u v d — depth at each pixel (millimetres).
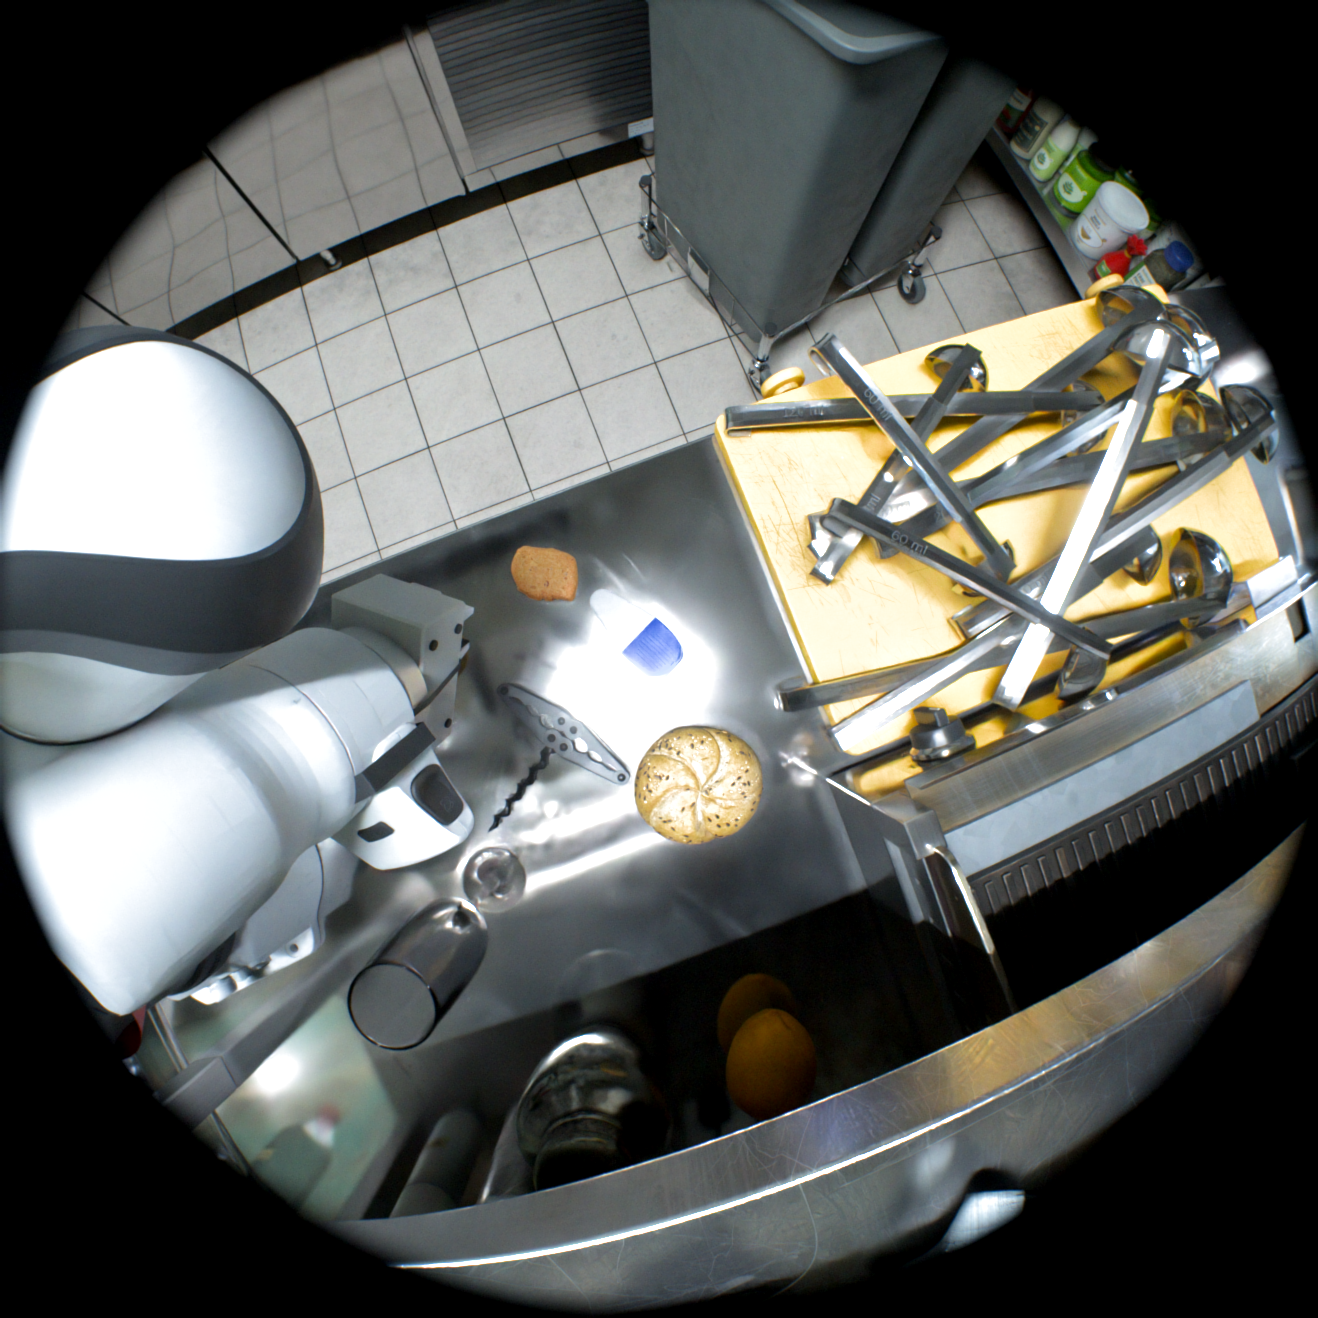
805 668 522
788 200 865
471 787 516
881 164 844
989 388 517
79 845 141
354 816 264
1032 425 515
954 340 520
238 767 190
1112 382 518
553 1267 198
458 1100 499
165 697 167
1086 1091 202
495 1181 446
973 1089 210
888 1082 234
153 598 118
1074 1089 202
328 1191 491
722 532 529
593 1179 236
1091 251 1175
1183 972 211
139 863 152
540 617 525
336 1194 491
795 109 711
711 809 463
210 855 171
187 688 206
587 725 519
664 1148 396
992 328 521
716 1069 501
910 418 515
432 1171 494
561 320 1431
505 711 520
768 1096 432
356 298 1436
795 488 511
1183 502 512
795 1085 434
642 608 525
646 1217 205
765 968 507
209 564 127
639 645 495
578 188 1455
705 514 530
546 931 509
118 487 111
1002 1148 201
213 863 172
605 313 1432
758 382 1369
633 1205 214
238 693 214
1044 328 521
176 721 188
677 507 530
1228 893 240
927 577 507
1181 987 205
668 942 508
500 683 521
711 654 523
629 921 509
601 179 1456
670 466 533
